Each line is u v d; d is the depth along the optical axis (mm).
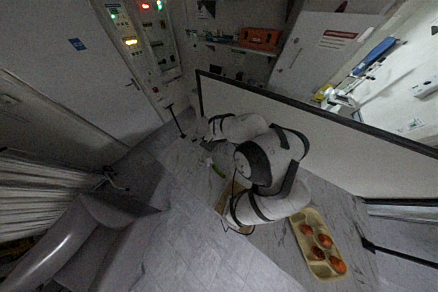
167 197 1400
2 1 558
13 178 657
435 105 787
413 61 1114
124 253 633
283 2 708
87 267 693
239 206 368
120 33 1034
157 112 1939
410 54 1185
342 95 1657
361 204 685
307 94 816
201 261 1033
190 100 2480
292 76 796
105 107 1245
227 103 866
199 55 1429
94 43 928
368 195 653
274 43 776
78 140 1179
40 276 602
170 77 1792
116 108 1350
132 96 1442
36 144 929
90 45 915
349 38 523
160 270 990
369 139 457
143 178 1551
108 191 1431
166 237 1147
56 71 834
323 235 559
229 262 1029
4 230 714
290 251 554
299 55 690
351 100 1654
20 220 762
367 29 474
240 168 218
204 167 861
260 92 607
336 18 507
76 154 1225
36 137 910
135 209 827
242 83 647
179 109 2409
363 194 672
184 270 993
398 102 1051
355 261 523
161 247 1094
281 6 726
